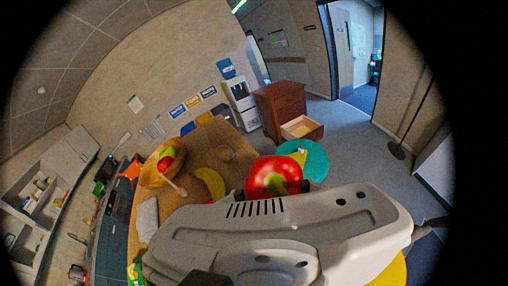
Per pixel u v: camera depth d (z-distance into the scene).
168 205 0.362
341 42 0.661
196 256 0.060
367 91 1.274
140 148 1.981
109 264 0.723
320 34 0.728
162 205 0.375
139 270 0.201
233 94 1.670
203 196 0.323
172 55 1.157
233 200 0.147
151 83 1.348
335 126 1.339
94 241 0.709
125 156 1.915
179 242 0.075
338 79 1.281
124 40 0.644
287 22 0.987
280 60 2.196
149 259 0.075
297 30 1.013
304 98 1.163
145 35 0.745
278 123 1.333
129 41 0.698
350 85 1.366
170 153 0.449
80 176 1.075
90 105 1.021
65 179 0.682
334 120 1.405
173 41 0.991
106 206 1.133
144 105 1.535
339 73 1.167
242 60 1.480
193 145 0.517
